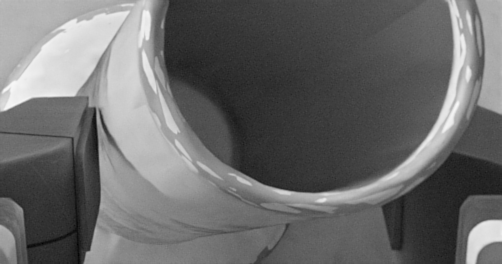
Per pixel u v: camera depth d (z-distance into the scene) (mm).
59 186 173
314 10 190
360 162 175
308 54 207
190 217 184
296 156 222
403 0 161
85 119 186
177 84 273
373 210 294
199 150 143
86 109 189
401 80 170
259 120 254
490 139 166
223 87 266
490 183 160
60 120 181
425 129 154
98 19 283
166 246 273
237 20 215
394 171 149
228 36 228
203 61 256
